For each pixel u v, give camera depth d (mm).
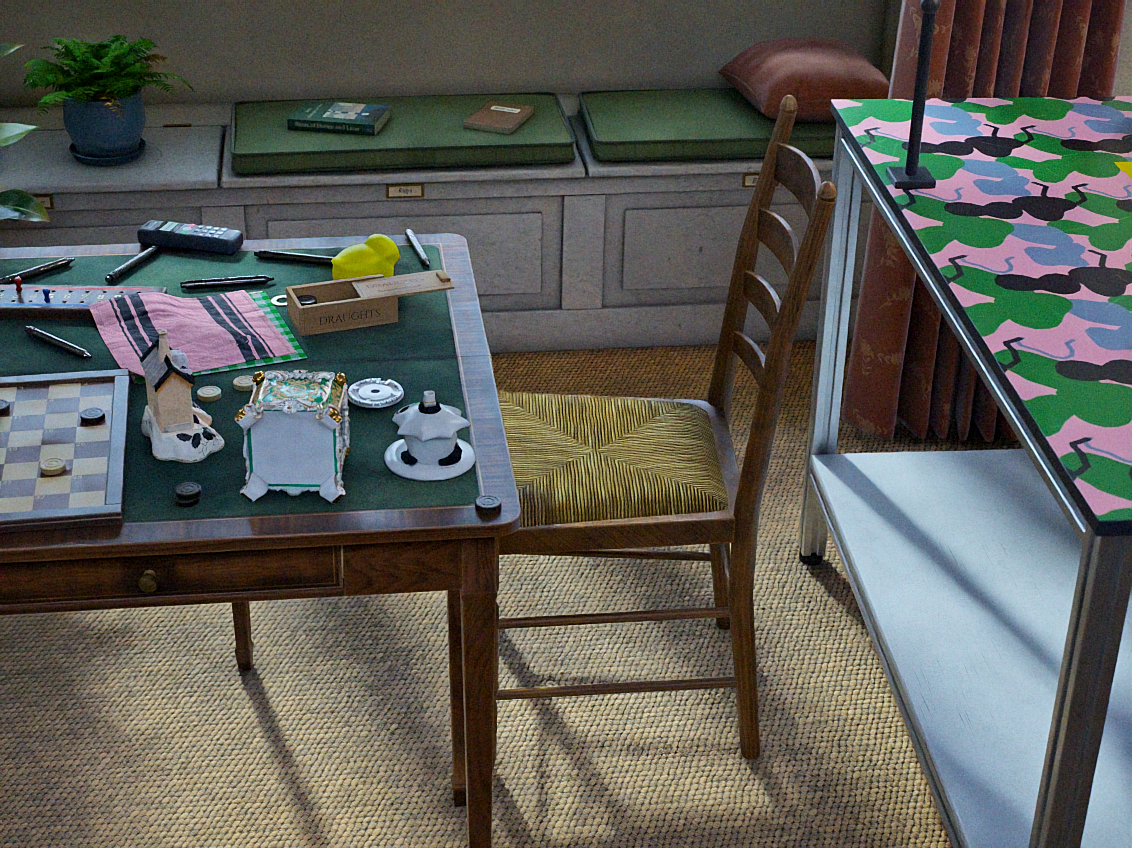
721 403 2979
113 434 2259
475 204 3955
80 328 2553
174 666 3081
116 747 2893
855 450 3758
